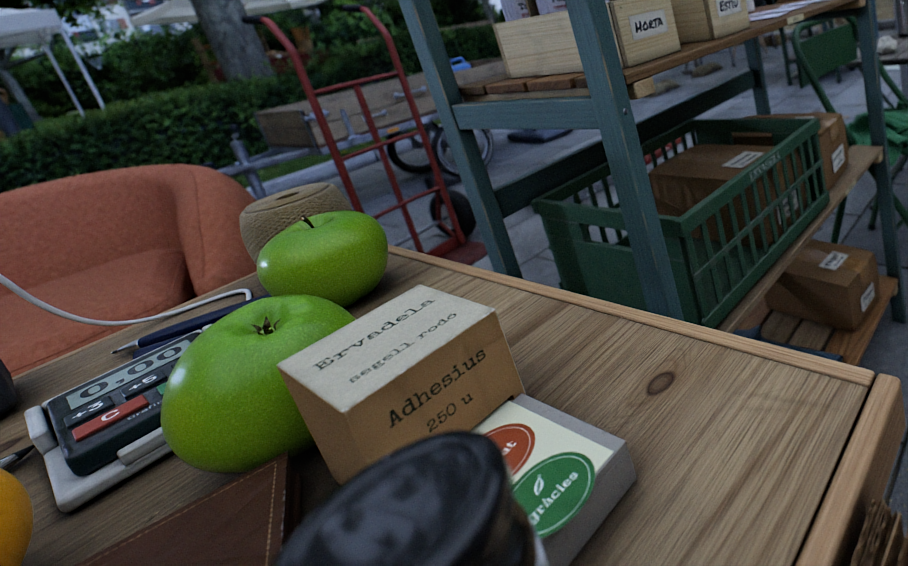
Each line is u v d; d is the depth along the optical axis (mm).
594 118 529
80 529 240
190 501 244
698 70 5714
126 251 1644
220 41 5303
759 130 990
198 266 1378
